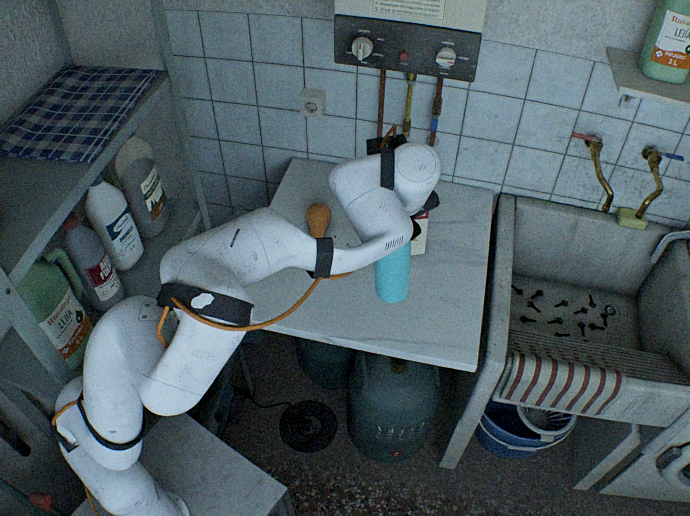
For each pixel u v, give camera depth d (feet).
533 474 6.190
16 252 2.417
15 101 3.266
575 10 3.786
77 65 3.635
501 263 4.640
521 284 5.741
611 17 3.735
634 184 4.794
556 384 3.911
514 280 5.777
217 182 6.156
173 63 3.459
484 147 4.958
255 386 7.015
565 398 4.040
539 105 4.487
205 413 5.414
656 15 3.334
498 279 4.522
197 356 1.969
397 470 6.272
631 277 5.426
